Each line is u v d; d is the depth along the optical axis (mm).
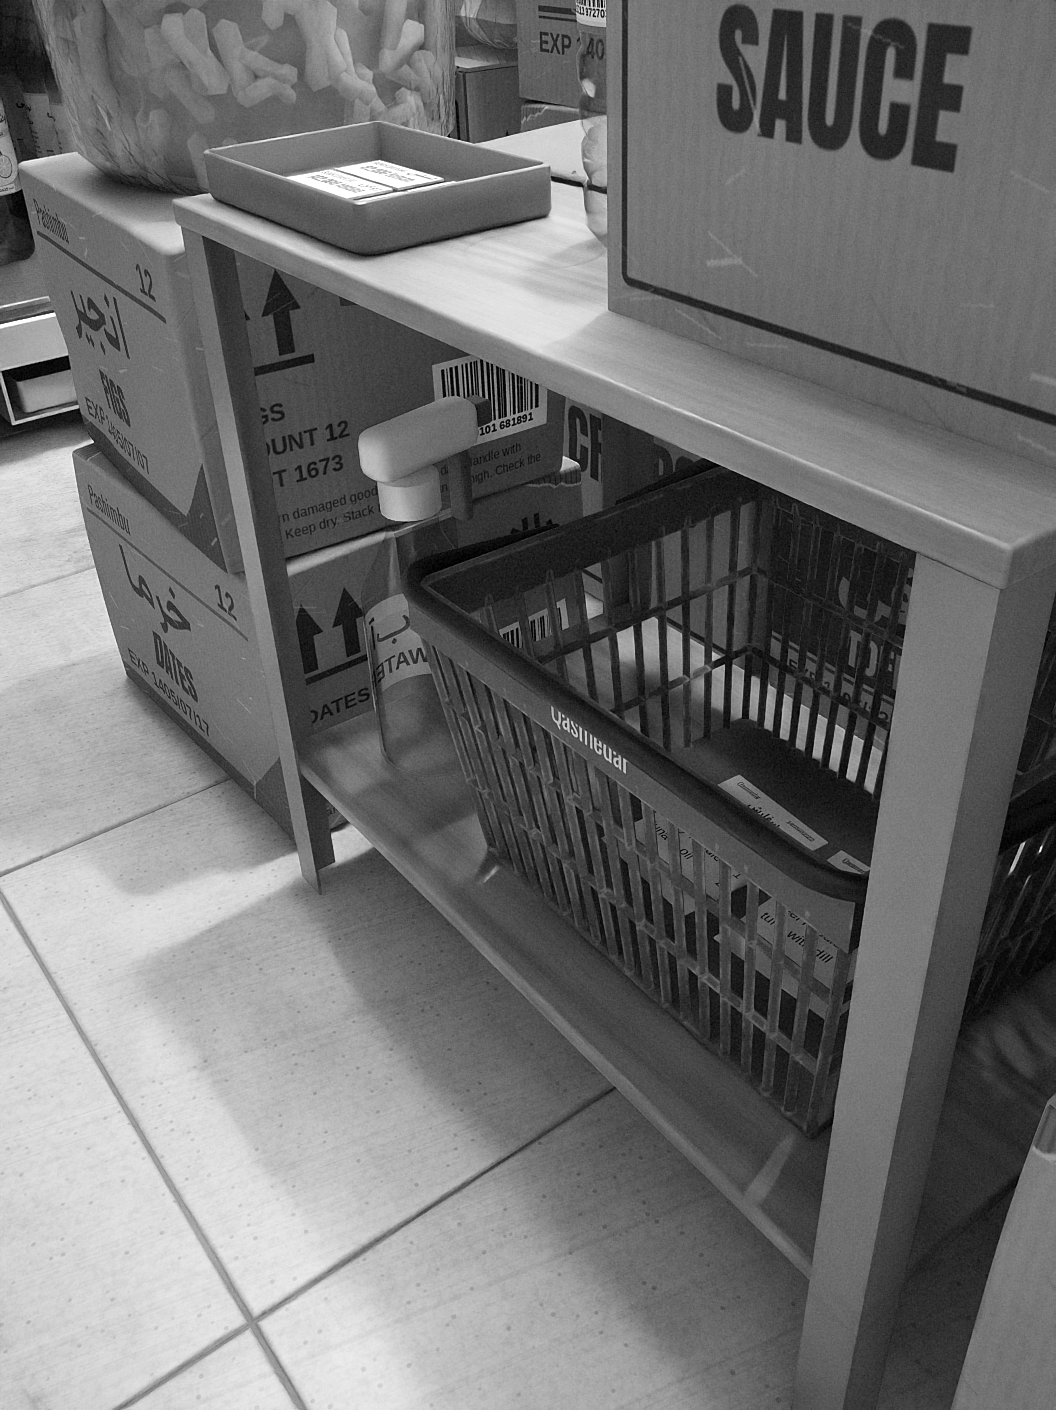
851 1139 445
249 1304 619
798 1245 513
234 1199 667
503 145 675
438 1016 764
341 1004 775
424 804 755
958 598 318
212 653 879
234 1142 696
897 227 344
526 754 606
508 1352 594
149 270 706
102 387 882
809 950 474
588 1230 644
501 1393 578
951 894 366
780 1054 586
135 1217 660
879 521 327
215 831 916
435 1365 590
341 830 911
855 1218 462
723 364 405
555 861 646
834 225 361
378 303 495
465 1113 706
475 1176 675
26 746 1012
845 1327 496
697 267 411
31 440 1538
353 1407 575
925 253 340
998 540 301
